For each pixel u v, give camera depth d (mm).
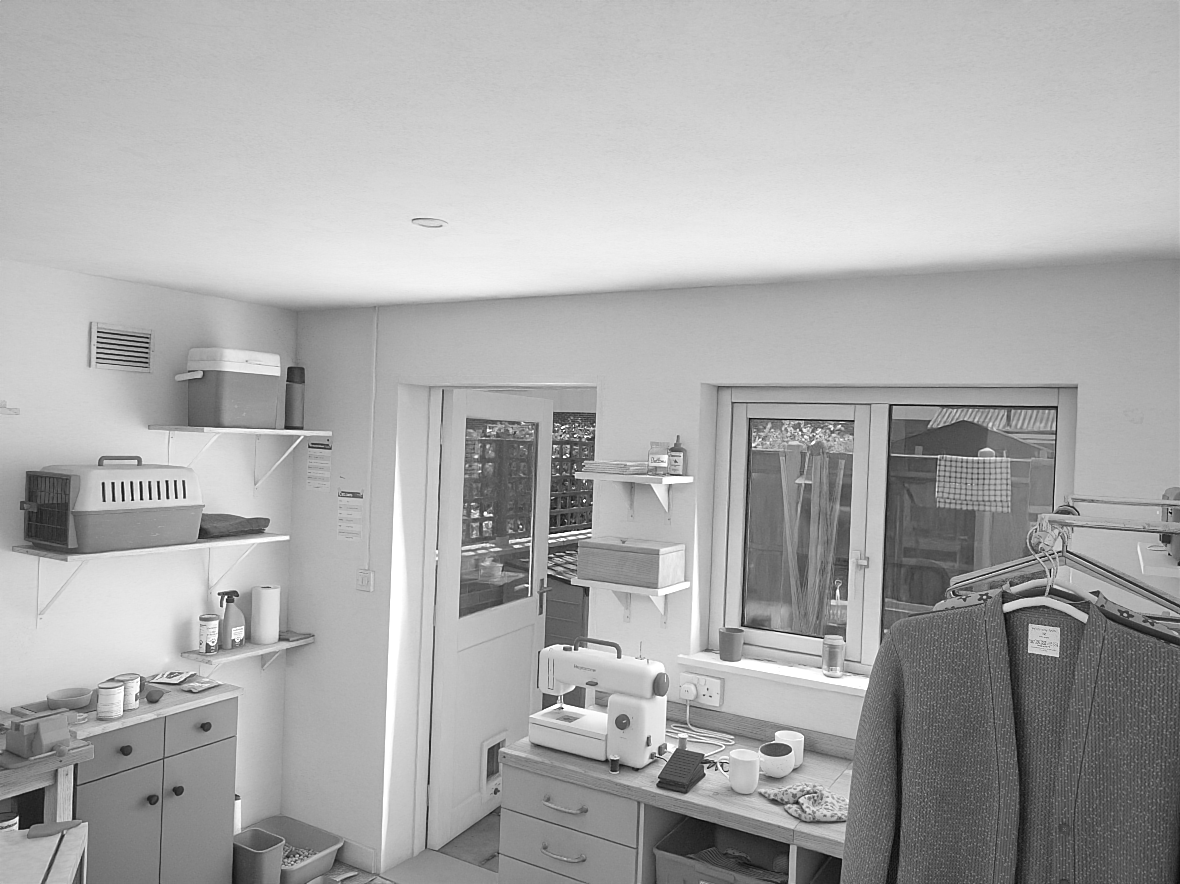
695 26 1083
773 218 1994
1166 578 2248
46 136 1603
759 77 1227
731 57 1166
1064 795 1234
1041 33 1067
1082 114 1317
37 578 3015
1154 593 1674
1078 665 1227
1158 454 2261
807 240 2196
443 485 3838
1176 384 2243
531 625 4570
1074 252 2218
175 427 3250
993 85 1224
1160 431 2259
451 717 3899
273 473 3843
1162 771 1157
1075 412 2481
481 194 1884
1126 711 1193
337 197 1953
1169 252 2180
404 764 3720
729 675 2852
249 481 3738
